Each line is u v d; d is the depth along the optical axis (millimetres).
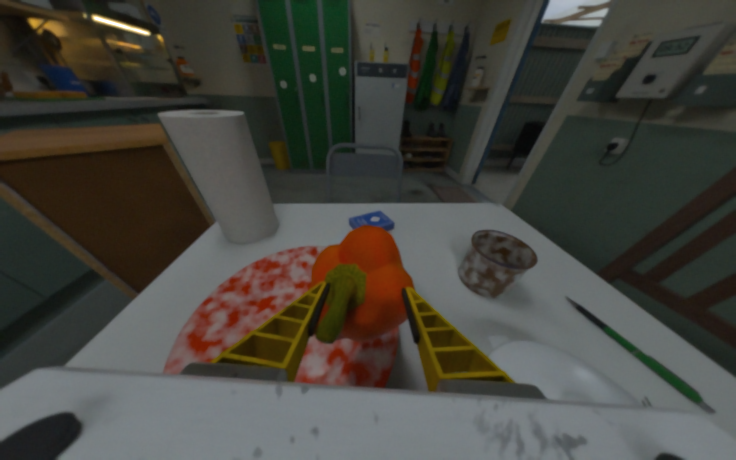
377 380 189
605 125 1112
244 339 61
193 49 2192
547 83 2769
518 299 299
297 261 323
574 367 162
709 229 464
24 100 902
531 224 1581
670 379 213
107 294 1067
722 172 762
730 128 745
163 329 245
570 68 2675
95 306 1008
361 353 213
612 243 1088
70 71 1171
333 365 214
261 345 64
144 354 221
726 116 753
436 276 332
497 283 275
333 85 2128
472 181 2613
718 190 442
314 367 211
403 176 2783
